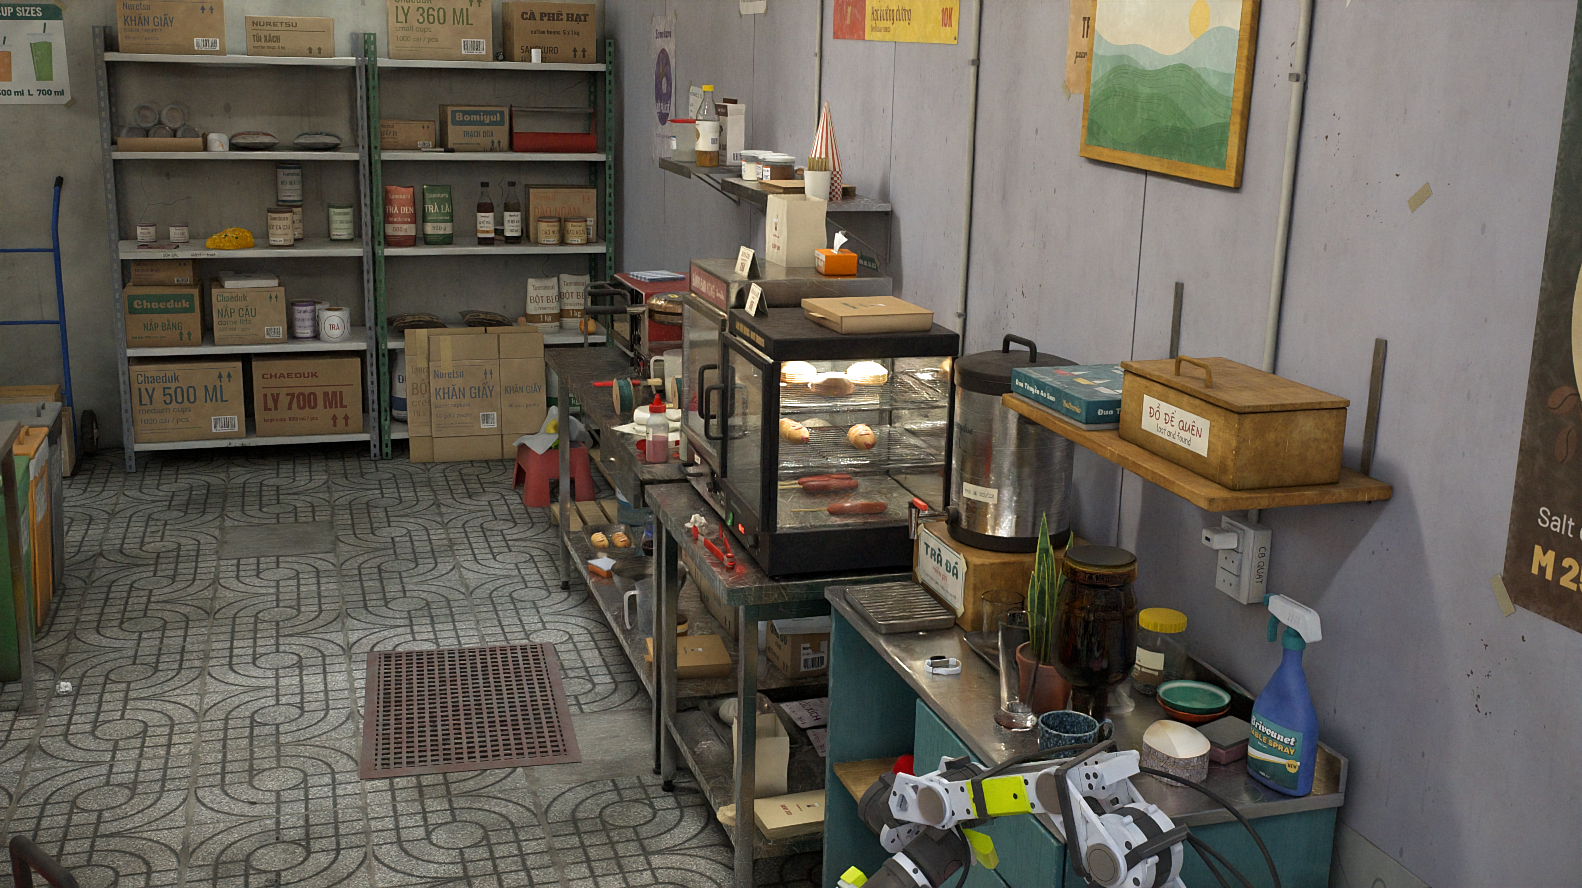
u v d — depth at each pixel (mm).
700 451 3633
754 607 3114
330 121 6902
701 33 5523
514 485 6481
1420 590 2095
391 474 6660
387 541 5782
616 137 7023
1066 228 3000
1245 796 2216
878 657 3071
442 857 3574
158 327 6513
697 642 4249
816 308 3148
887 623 2781
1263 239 2395
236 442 6676
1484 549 1978
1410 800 2134
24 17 6449
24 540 4515
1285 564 2381
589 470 6333
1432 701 2083
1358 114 2169
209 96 6731
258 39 6404
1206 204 2539
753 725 3176
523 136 6830
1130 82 2716
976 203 3386
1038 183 3103
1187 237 2597
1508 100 1903
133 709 4303
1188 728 2281
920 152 3671
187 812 3746
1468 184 1974
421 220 7118
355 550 5672
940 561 2898
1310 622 2169
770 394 3014
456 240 7014
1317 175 2262
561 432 5193
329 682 4516
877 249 3970
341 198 6992
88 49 6549
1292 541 2361
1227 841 2203
